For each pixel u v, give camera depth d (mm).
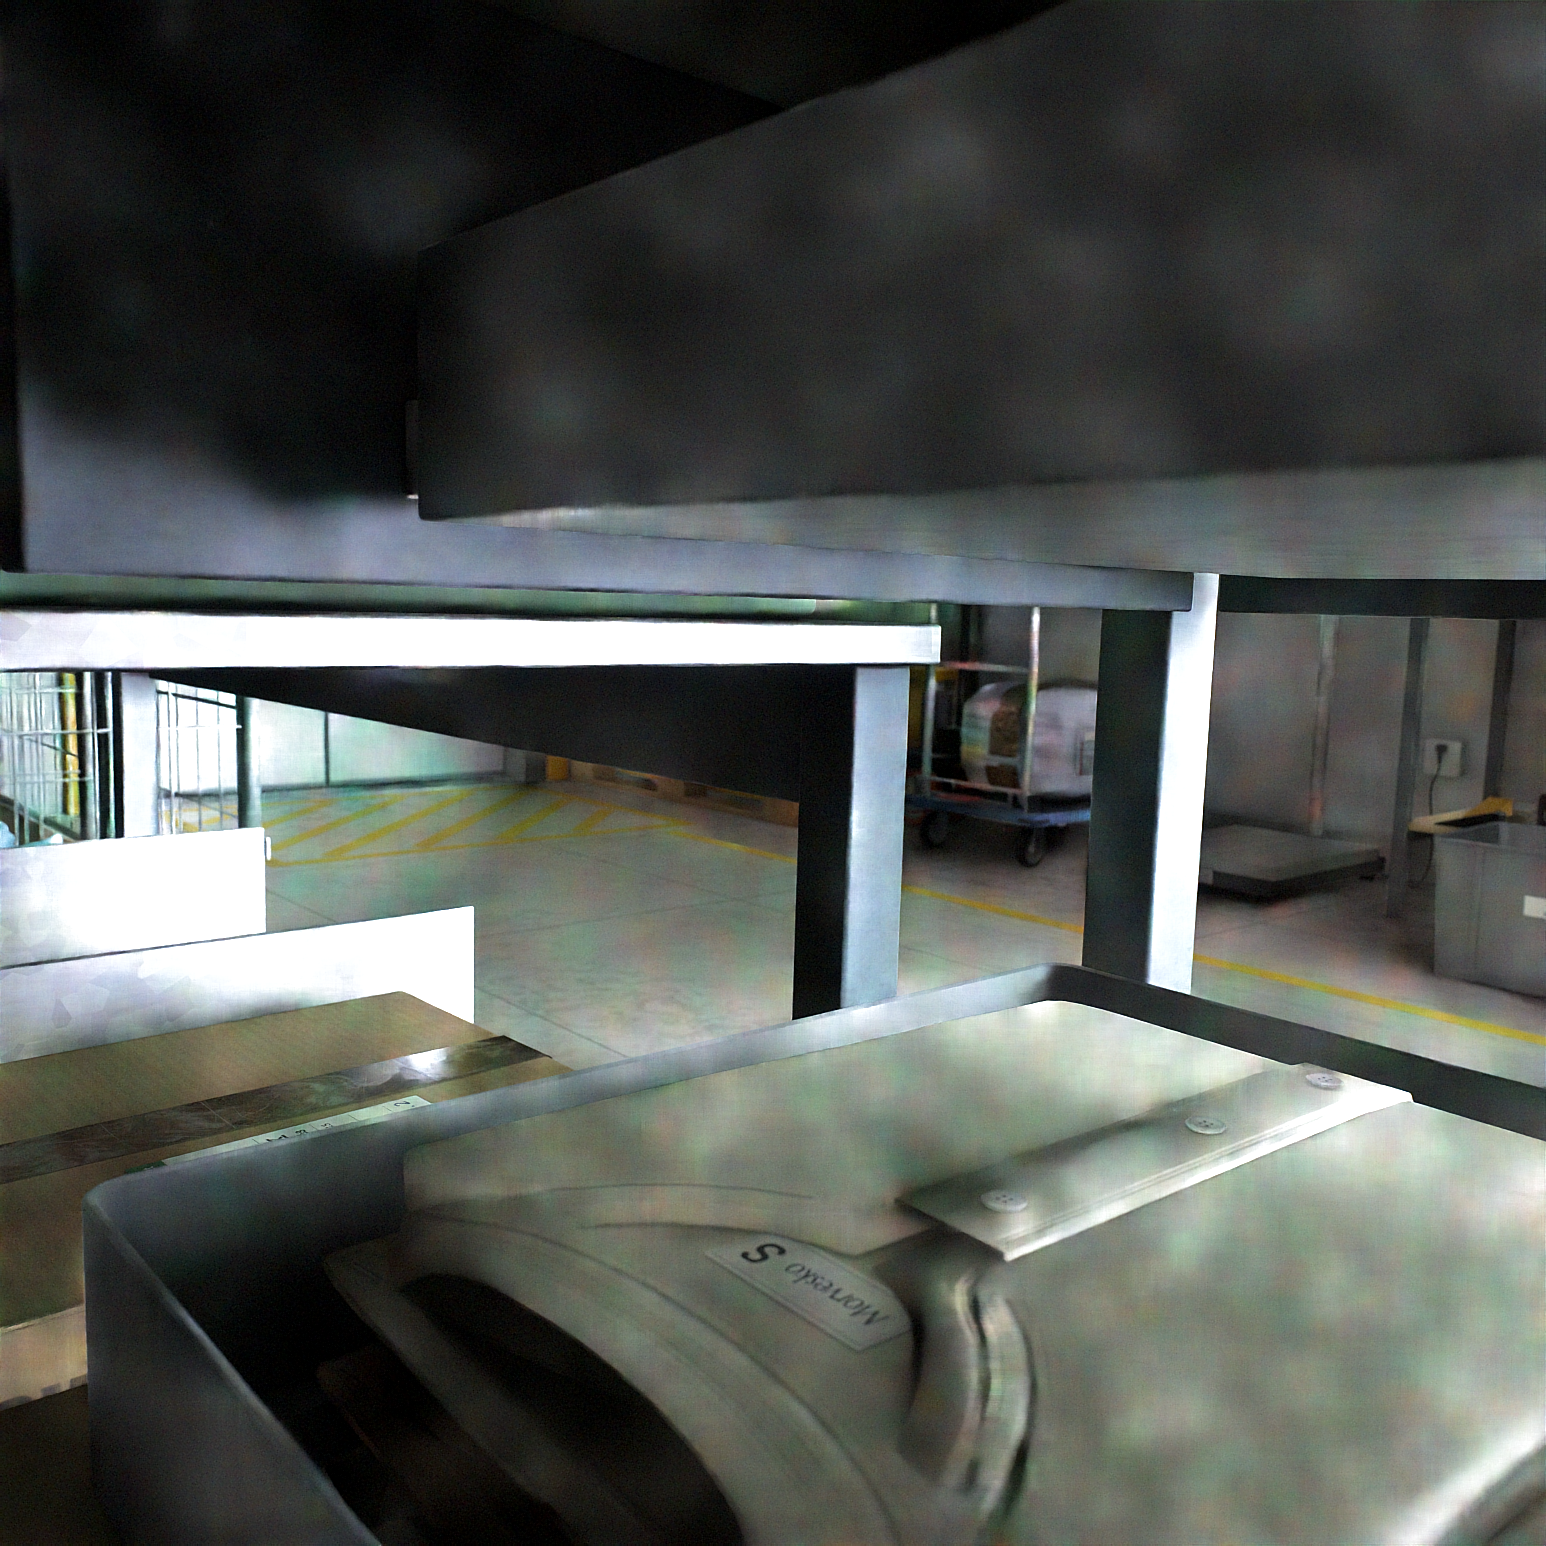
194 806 4094
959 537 350
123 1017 866
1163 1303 287
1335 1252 312
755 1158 355
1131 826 663
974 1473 230
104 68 322
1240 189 174
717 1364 261
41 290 319
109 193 326
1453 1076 467
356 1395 335
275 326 354
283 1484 240
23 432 320
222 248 344
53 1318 514
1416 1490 229
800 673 747
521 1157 352
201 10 334
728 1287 291
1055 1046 454
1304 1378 260
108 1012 860
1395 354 160
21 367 318
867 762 684
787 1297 286
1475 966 2504
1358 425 164
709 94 433
